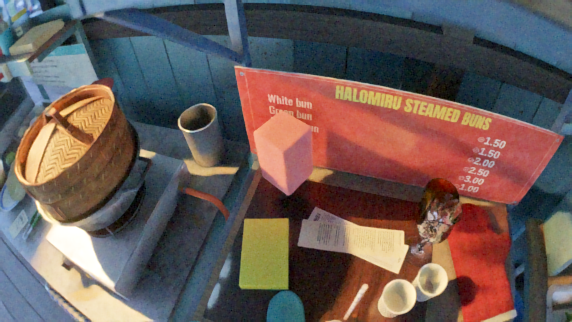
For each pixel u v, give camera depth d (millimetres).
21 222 703
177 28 337
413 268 526
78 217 468
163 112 1061
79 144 453
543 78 457
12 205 729
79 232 590
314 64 726
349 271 540
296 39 639
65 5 640
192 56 823
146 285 595
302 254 572
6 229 682
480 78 581
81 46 768
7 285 1251
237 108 926
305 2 611
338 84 515
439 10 127
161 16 689
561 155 600
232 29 501
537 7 97
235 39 516
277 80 552
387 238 576
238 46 526
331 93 534
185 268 624
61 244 566
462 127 482
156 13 686
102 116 509
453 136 504
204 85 896
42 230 687
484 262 487
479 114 448
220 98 916
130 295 554
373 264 544
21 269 1354
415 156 574
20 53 612
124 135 530
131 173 535
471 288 459
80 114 492
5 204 738
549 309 450
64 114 478
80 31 735
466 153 519
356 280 526
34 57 578
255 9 614
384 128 551
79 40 756
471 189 582
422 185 627
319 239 590
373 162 627
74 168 412
